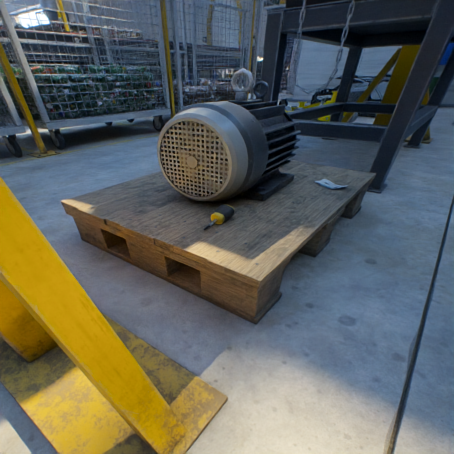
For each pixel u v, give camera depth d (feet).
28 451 1.085
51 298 0.723
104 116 5.829
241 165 1.701
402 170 4.163
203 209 2.020
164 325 1.627
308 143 5.887
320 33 3.796
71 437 1.093
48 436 1.098
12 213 0.657
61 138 5.426
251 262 1.444
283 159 2.220
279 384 1.307
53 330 0.729
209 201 2.148
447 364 1.385
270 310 1.719
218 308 1.740
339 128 3.310
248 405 1.226
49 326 0.722
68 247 2.392
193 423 1.132
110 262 2.189
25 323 1.255
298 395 1.261
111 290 1.901
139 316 1.691
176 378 1.301
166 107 6.985
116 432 1.107
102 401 1.213
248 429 1.143
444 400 1.233
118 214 1.968
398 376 1.334
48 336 1.388
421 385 1.294
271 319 1.656
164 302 1.793
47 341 1.397
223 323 1.634
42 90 5.068
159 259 1.846
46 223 2.795
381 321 1.631
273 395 1.263
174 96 7.417
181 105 7.271
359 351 1.457
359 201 2.780
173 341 1.528
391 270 2.052
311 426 1.149
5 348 1.459
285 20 3.019
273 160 2.194
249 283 1.369
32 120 4.938
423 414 1.184
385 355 1.434
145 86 6.536
